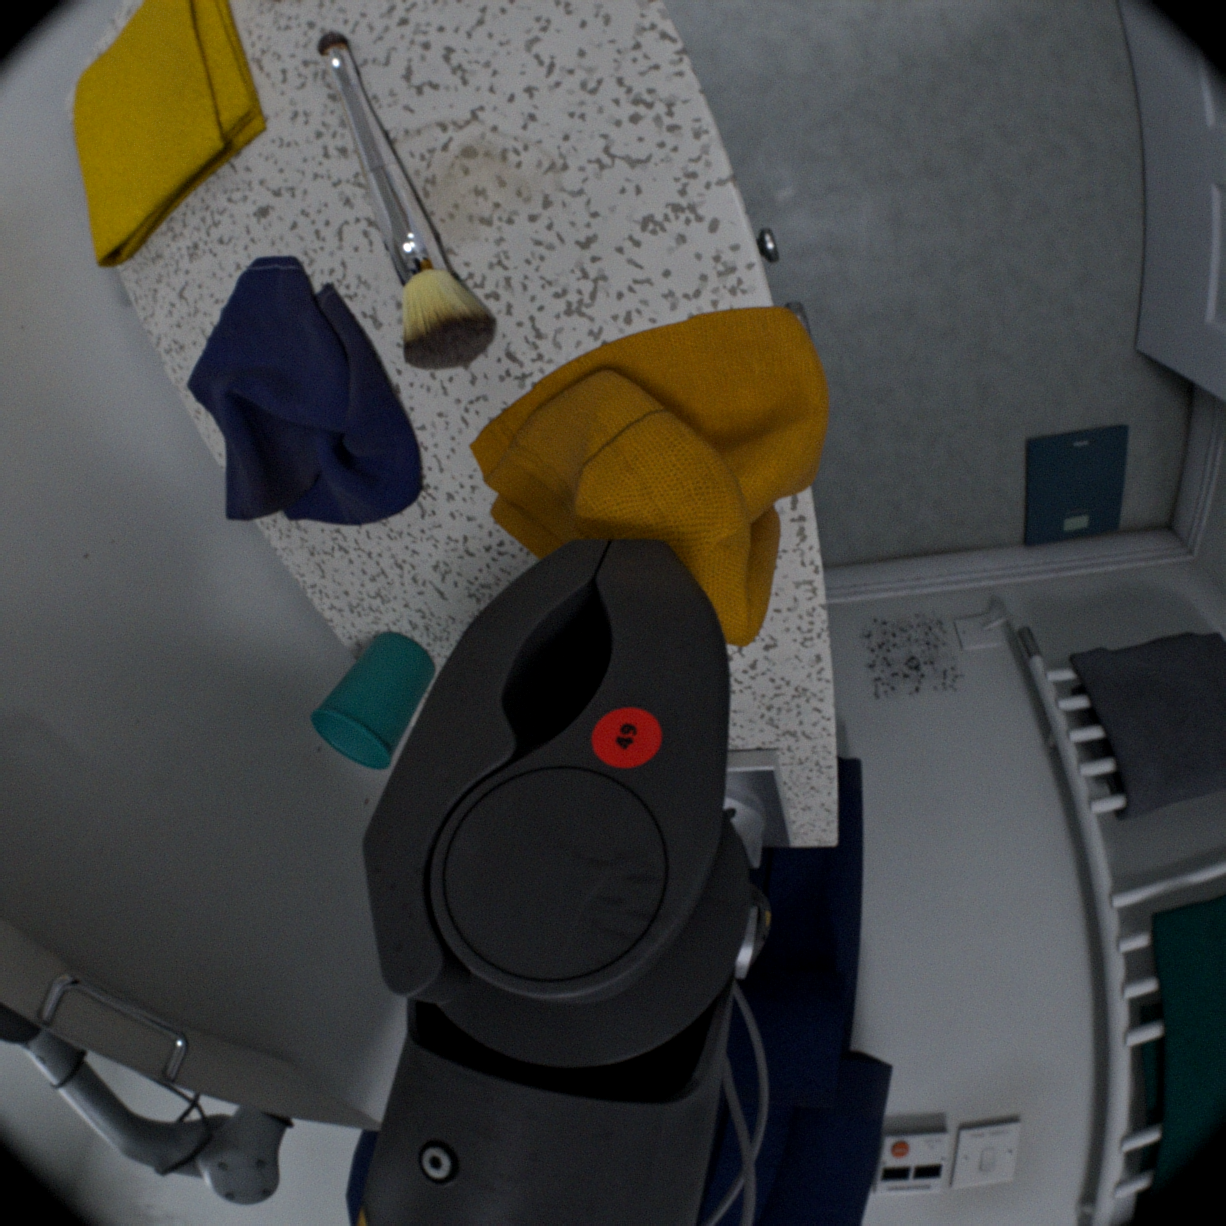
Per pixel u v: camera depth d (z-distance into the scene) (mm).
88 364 223
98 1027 120
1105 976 333
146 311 238
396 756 489
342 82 130
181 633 301
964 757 729
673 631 110
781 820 399
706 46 553
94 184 148
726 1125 364
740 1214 276
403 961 65
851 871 600
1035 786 627
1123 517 857
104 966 182
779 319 184
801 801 406
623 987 69
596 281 192
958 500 1000
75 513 226
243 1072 199
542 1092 55
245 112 138
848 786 699
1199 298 386
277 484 276
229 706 332
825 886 593
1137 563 807
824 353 896
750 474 177
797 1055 382
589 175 162
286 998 306
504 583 322
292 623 398
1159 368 620
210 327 241
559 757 90
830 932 532
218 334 237
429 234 176
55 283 181
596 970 62
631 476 162
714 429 215
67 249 182
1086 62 293
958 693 826
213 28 98
